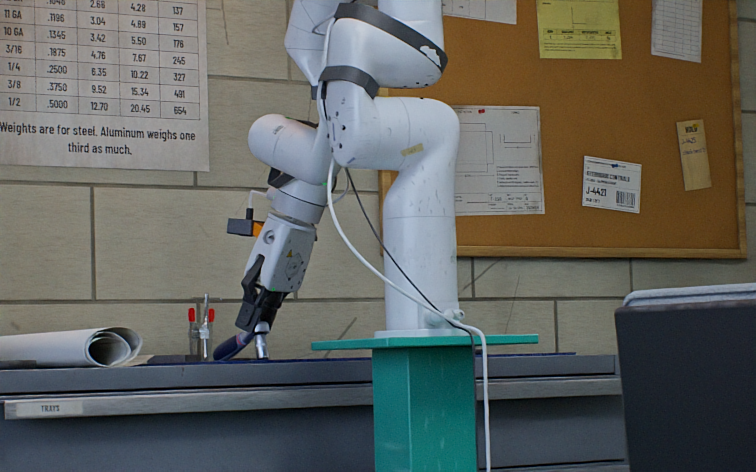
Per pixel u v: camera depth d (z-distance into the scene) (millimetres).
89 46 3387
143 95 3437
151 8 3459
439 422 2472
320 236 3617
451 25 3807
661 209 4066
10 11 3311
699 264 4125
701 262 4129
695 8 4160
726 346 2269
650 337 2361
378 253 3684
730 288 2299
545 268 3899
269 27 3592
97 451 2517
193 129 3486
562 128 3938
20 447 2460
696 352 2306
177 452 2579
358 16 2495
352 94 2469
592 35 3999
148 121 3438
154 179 3438
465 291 3788
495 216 3829
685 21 4142
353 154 2475
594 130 3984
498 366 2902
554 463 2922
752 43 4261
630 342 2387
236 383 2658
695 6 4160
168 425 2575
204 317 3283
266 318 2872
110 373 2557
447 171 2510
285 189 2809
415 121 2495
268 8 3594
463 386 2491
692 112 4135
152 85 3448
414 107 2506
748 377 2247
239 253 3520
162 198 3444
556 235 3908
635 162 4037
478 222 3805
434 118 2509
